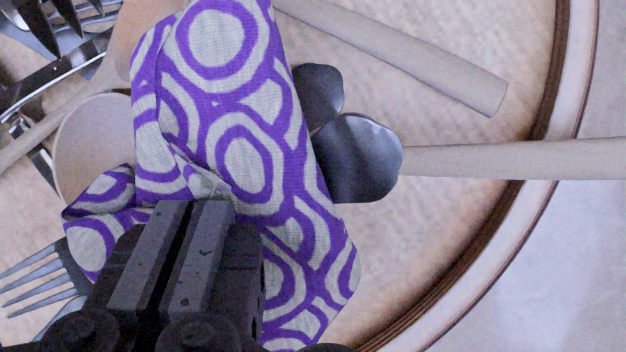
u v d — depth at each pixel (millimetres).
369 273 173
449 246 170
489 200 168
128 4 153
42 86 153
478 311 177
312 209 112
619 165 126
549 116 153
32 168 176
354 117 109
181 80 116
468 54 163
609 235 171
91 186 133
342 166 114
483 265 157
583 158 127
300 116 112
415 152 137
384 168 109
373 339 173
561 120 151
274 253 123
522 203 154
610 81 165
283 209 115
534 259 174
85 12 168
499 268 158
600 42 164
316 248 117
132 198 137
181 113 118
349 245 121
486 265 157
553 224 172
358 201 115
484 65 163
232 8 111
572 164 128
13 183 177
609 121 167
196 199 116
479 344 179
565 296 175
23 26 152
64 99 172
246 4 111
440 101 165
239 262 97
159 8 150
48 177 159
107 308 80
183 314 80
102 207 134
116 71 143
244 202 122
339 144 113
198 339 71
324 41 165
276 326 130
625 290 173
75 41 167
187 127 120
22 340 184
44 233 178
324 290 125
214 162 123
